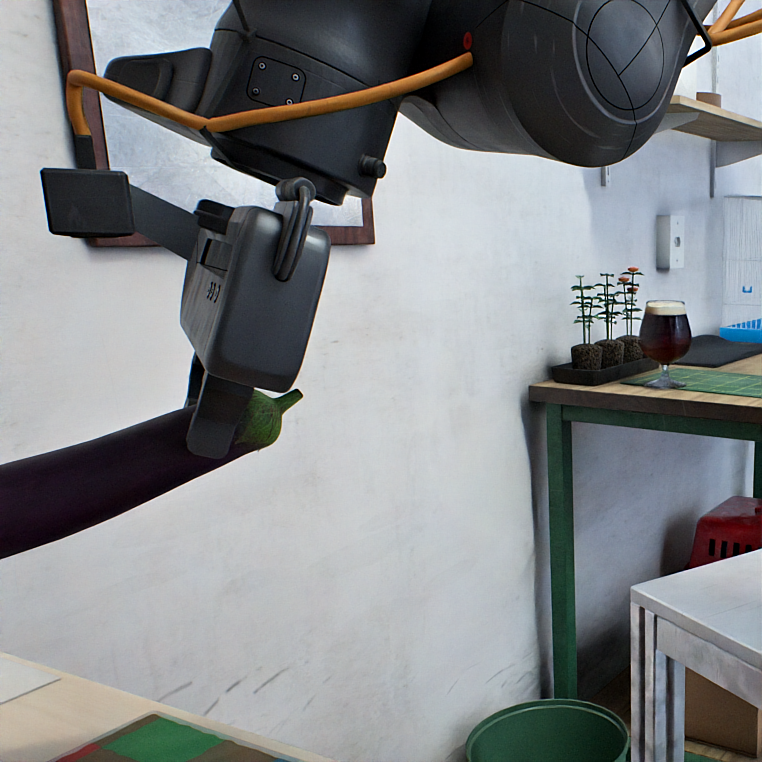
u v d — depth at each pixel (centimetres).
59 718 61.3
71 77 40.2
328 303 123.6
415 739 151.3
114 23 92.1
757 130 203.1
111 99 44.0
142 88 43.5
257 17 41.1
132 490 44.1
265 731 122.4
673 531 237.5
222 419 43.9
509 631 173.1
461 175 145.3
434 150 139.0
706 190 231.2
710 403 151.0
